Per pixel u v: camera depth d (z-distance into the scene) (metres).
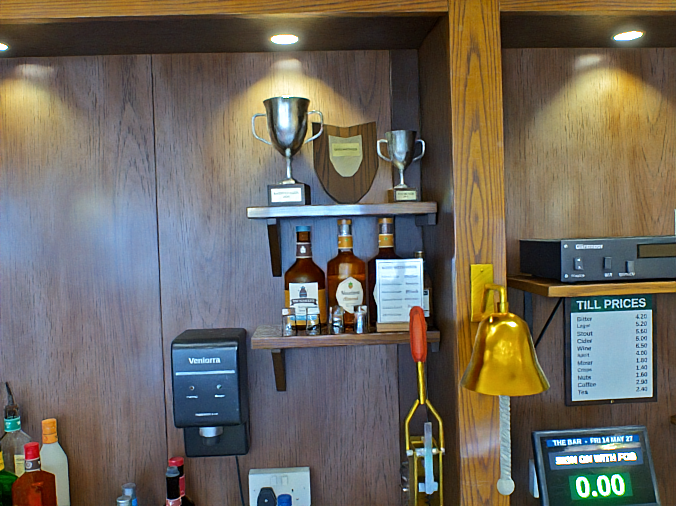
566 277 1.185
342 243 1.360
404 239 1.448
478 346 0.999
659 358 1.492
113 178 1.411
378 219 1.370
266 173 1.428
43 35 1.247
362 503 1.465
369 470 1.464
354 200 1.338
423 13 1.128
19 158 1.399
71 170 1.405
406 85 1.436
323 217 1.338
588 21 1.266
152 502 1.440
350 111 1.434
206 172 1.421
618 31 1.336
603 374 1.470
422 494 1.046
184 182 1.420
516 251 1.465
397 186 1.321
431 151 1.331
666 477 1.503
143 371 1.429
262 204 1.430
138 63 1.405
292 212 1.253
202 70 1.413
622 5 1.137
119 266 1.418
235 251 1.431
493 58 1.123
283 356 1.384
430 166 1.347
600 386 1.471
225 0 1.099
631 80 1.466
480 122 1.126
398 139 1.300
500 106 1.127
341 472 1.460
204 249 1.427
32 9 1.082
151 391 1.431
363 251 1.446
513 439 1.479
